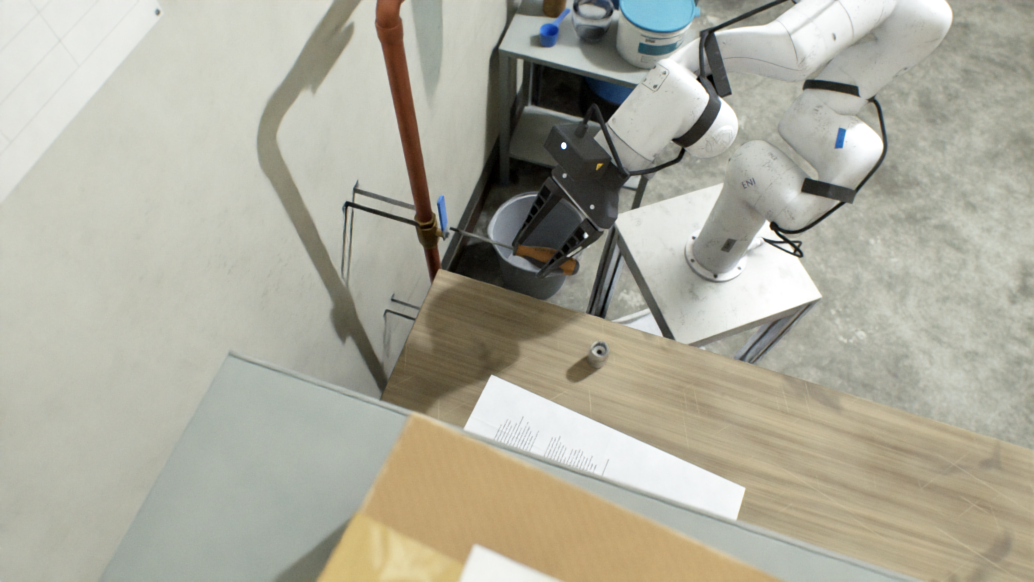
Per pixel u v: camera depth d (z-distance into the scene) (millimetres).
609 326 1062
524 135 2153
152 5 591
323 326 1204
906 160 2379
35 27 487
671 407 1000
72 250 589
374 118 1149
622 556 313
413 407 989
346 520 420
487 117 1925
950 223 2252
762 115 2460
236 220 830
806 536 916
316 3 859
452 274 1098
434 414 984
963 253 2195
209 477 430
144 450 782
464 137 1749
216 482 429
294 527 417
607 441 972
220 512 420
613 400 1003
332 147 1028
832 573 413
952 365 1999
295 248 1008
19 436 590
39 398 601
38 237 549
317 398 458
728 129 793
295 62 853
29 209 532
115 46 564
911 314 2079
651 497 433
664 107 743
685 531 423
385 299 1508
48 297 578
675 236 1319
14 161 503
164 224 700
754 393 1015
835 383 1961
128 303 681
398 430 449
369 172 1200
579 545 314
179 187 706
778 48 799
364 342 1454
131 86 599
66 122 539
